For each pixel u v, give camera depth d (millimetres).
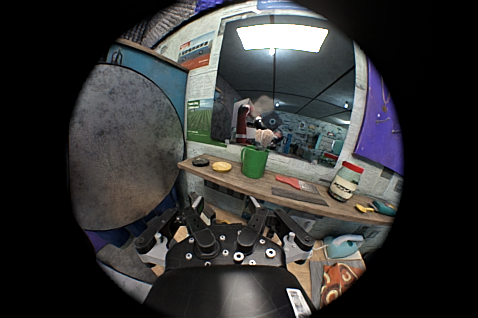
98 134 124
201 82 350
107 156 161
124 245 244
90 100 77
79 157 82
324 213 168
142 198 296
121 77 126
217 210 539
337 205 179
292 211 362
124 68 119
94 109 95
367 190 200
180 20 211
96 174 133
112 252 379
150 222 683
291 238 56
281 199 206
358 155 202
